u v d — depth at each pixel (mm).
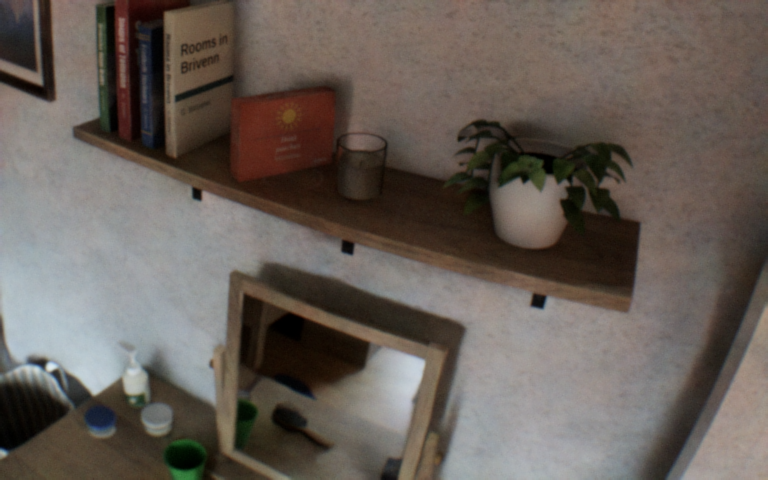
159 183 1203
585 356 810
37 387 1554
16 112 1445
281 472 976
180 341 1256
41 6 1288
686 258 726
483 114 855
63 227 1414
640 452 769
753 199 675
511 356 871
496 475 905
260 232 1087
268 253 1085
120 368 1405
